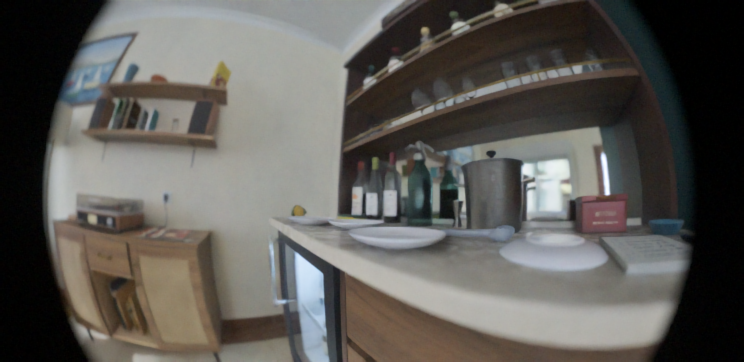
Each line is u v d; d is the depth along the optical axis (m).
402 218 0.923
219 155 1.006
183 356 0.420
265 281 1.168
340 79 1.634
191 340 0.450
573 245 0.116
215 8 0.689
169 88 0.583
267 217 1.226
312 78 1.466
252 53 1.088
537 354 0.074
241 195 1.111
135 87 0.376
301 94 1.405
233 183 1.075
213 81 0.781
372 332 0.241
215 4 0.646
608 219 0.171
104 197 0.332
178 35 0.580
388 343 0.212
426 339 0.168
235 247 1.056
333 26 1.309
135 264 0.332
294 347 0.691
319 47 1.498
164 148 0.719
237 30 0.950
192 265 0.556
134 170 0.548
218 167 1.004
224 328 0.876
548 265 0.116
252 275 1.111
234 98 1.048
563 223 0.369
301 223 0.578
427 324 0.171
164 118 0.691
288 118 1.340
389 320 0.217
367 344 0.247
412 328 0.186
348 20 1.243
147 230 0.504
